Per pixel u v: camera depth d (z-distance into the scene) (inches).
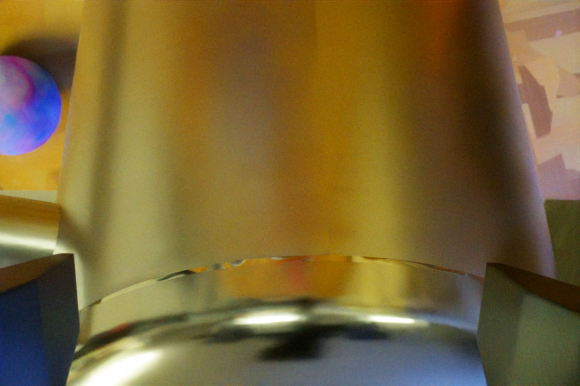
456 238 5.73
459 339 5.31
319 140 5.88
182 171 5.93
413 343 5.23
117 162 6.32
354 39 6.43
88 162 6.63
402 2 6.81
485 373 4.06
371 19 6.59
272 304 5.16
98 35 7.45
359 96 6.14
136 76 6.68
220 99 6.16
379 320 5.17
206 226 5.61
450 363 5.33
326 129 5.94
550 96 14.78
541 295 3.34
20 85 12.87
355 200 5.64
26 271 3.55
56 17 13.09
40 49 13.59
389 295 5.23
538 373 3.37
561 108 15.03
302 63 6.25
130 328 5.37
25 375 3.39
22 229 6.64
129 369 5.38
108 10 7.48
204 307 5.23
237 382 5.27
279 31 6.43
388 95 6.21
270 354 5.17
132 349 5.34
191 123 6.13
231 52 6.38
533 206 6.65
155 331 5.29
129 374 5.39
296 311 5.15
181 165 5.96
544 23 13.47
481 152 6.35
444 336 5.27
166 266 5.56
